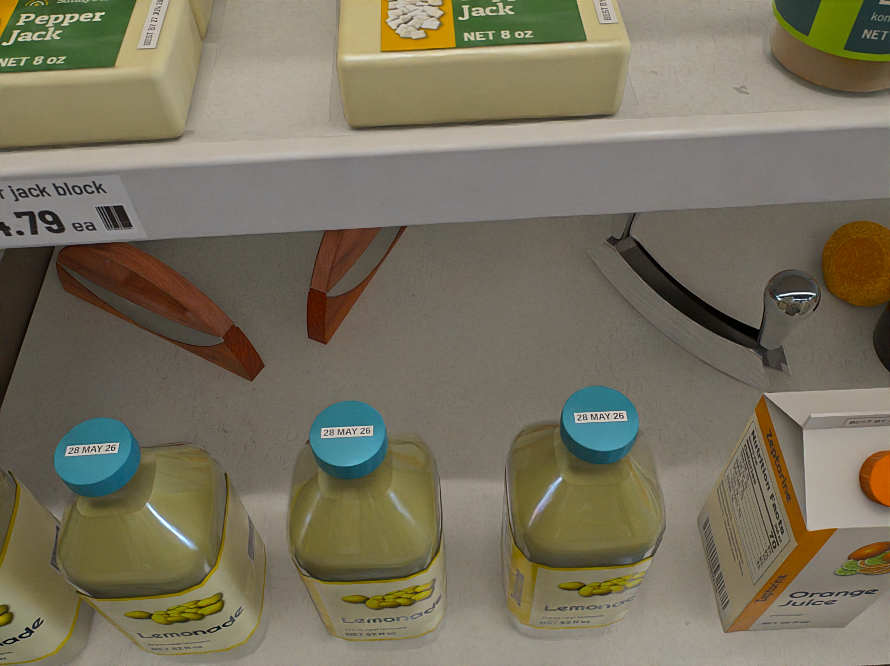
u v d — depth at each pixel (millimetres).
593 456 435
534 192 319
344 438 439
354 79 304
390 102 313
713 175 317
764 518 522
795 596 552
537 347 787
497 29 305
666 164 311
